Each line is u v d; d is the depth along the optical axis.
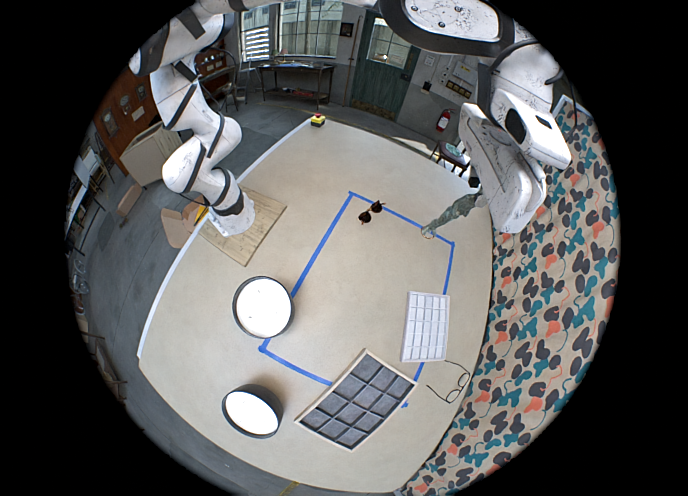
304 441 0.324
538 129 0.060
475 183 0.231
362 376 0.465
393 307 0.583
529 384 0.194
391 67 1.983
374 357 0.475
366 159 0.897
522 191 0.103
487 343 0.520
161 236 1.402
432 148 2.659
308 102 2.935
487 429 0.199
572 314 0.170
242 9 0.054
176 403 0.265
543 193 0.083
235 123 0.358
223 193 0.442
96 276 0.802
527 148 0.073
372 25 1.368
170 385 0.299
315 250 0.642
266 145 2.171
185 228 1.484
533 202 0.097
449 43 0.060
